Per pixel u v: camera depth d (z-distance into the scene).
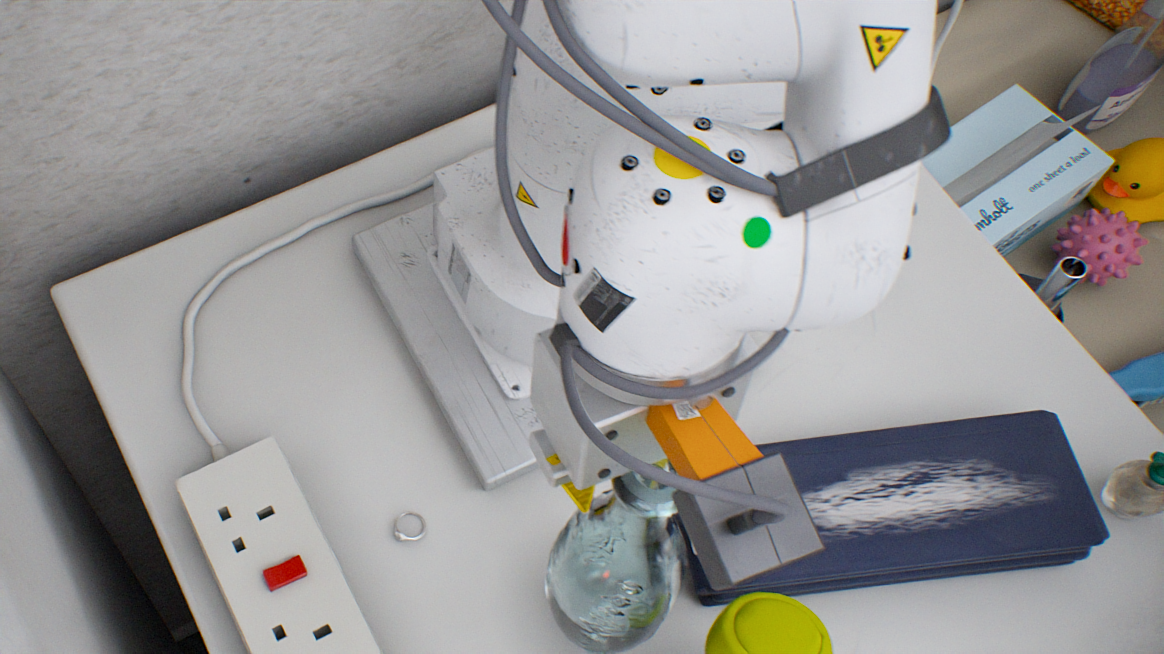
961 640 0.788
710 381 0.501
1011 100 1.129
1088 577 0.806
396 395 0.861
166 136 0.887
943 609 0.796
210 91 0.871
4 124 0.810
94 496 1.272
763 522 0.482
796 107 0.491
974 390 0.862
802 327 0.489
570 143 0.665
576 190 0.482
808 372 0.869
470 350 0.858
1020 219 1.074
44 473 0.952
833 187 0.452
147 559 1.459
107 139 0.863
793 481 0.514
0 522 0.628
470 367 0.852
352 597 0.764
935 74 1.221
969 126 1.117
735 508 0.509
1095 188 1.138
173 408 0.857
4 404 0.897
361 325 0.885
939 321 0.886
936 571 0.785
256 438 0.847
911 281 0.900
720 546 0.505
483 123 0.964
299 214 0.927
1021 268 1.126
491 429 0.831
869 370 0.869
